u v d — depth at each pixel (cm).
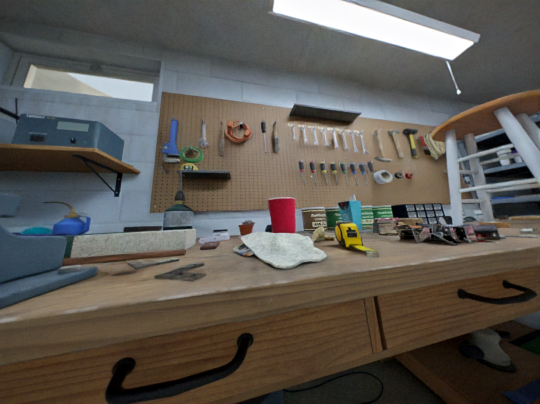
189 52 106.9
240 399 18.7
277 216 44.7
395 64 123.2
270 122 106.2
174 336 18.4
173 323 13.5
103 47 94.4
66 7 83.4
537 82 147.2
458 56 119.3
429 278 20.3
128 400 13.4
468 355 63.6
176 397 17.2
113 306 12.9
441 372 60.8
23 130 56.1
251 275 18.5
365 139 122.0
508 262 24.1
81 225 61.4
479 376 58.7
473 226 35.6
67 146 58.5
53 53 93.9
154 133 89.6
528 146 53.8
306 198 99.3
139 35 97.0
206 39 100.7
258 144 100.4
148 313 13.3
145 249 38.4
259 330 20.4
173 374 17.6
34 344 11.5
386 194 114.3
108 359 16.7
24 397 14.9
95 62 100.0
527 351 68.1
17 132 55.5
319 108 105.8
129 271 22.8
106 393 14.0
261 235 37.0
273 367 19.8
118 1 82.1
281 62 117.5
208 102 99.3
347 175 110.4
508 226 57.8
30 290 14.7
